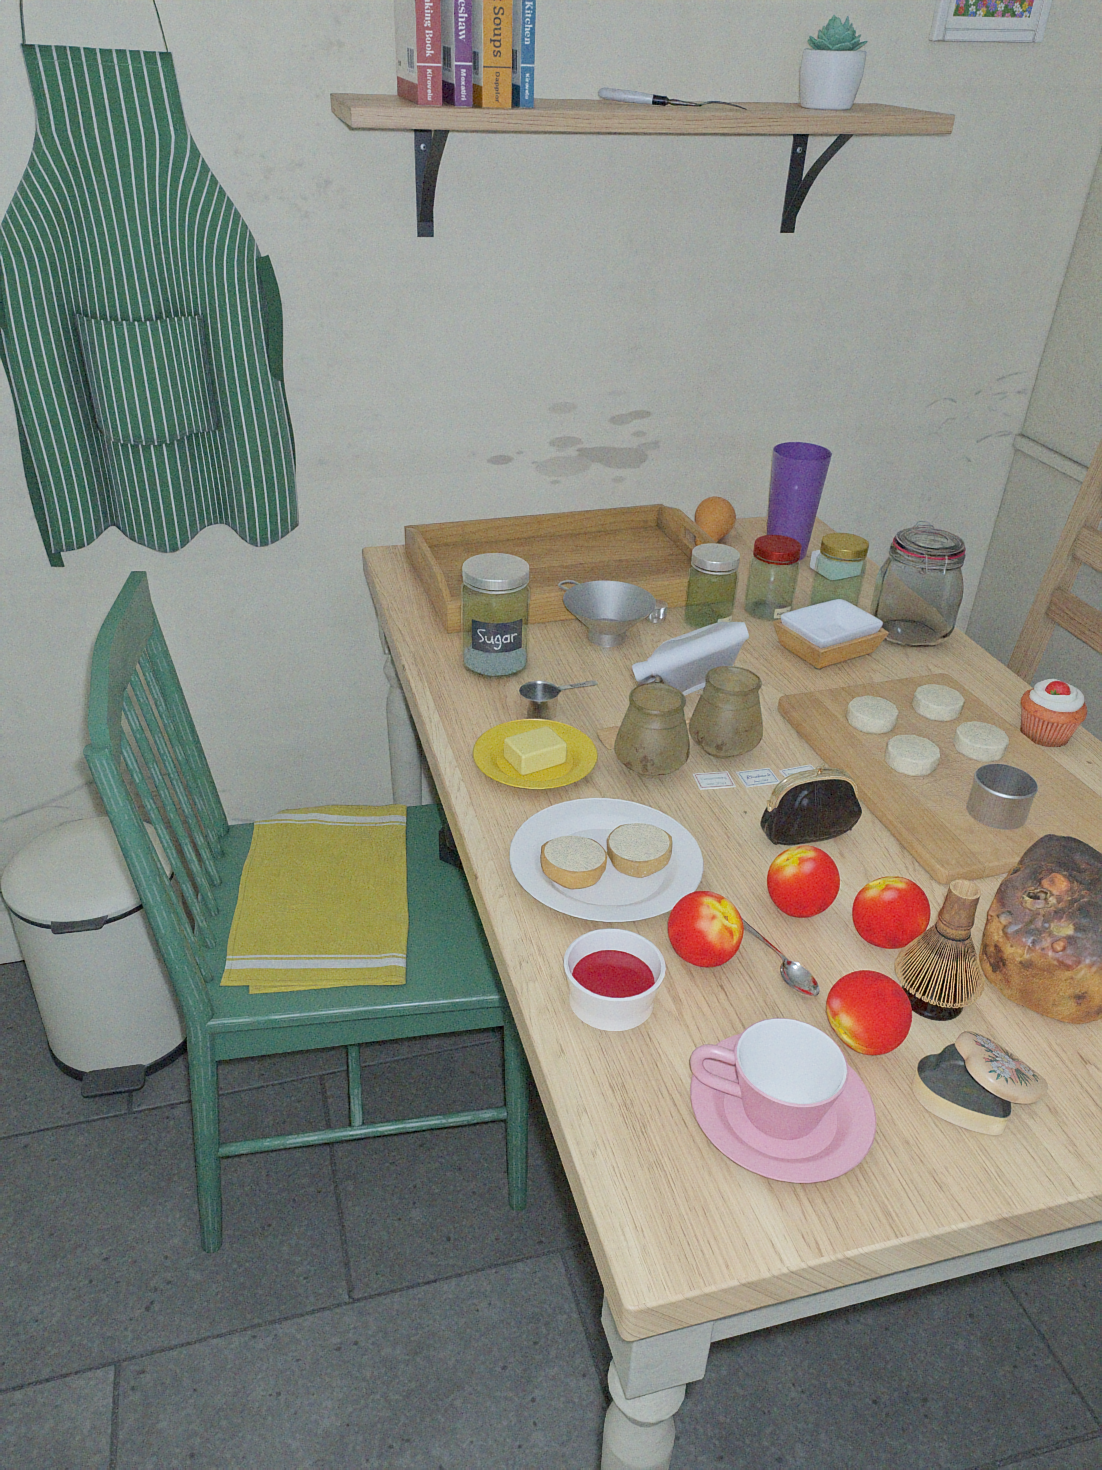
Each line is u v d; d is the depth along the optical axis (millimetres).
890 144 1704
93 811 1941
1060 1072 937
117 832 1192
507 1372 1476
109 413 1534
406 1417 1426
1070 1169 859
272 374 1588
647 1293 762
